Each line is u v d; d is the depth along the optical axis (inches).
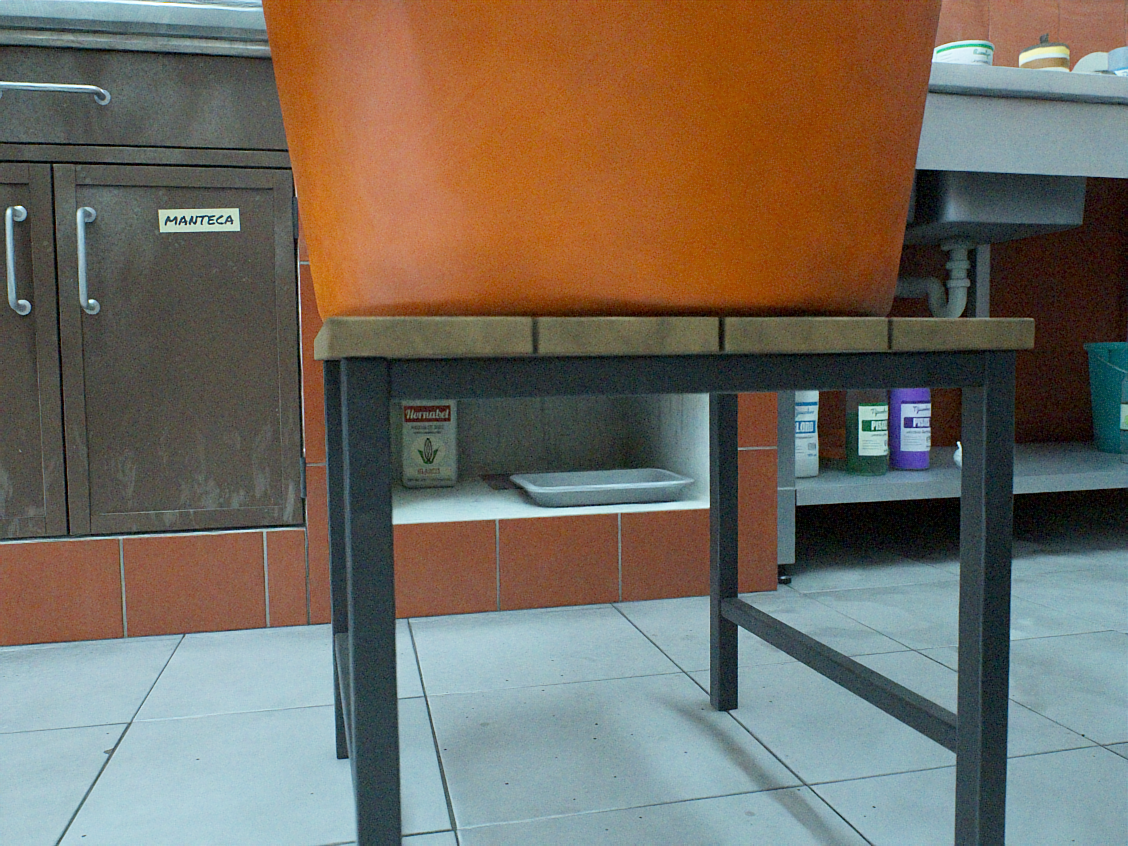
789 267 22.35
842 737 38.06
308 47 23.66
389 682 20.46
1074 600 58.60
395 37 21.56
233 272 53.60
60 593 52.22
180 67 52.15
